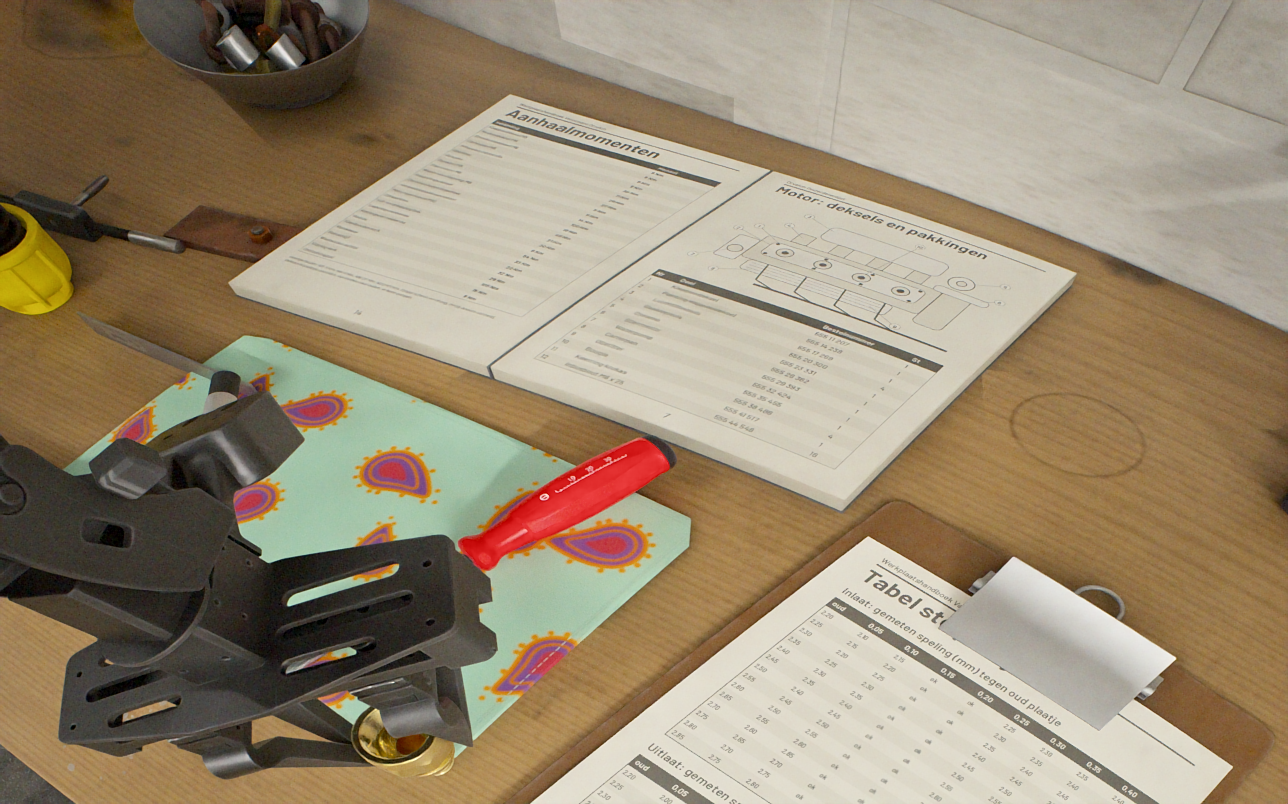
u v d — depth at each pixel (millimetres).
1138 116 402
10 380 465
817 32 442
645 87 530
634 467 401
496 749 398
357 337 465
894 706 398
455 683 325
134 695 265
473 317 452
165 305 479
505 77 536
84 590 192
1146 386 453
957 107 443
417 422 441
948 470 435
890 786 388
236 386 280
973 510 429
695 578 419
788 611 410
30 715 405
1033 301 455
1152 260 477
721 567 420
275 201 503
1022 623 399
